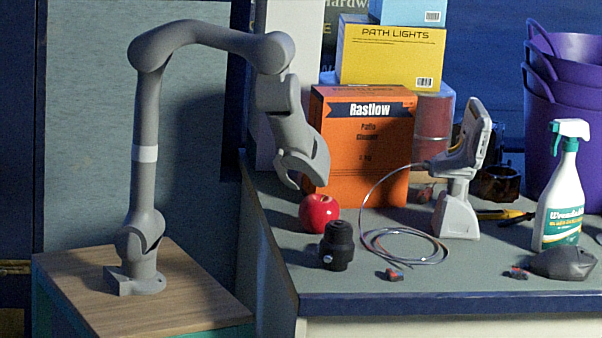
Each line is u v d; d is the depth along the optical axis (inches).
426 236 99.81
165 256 100.83
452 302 89.91
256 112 110.82
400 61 109.22
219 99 111.24
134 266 93.85
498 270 94.83
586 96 103.14
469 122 98.24
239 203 114.86
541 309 91.47
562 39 112.72
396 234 100.04
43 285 97.30
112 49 108.02
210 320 90.84
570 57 113.29
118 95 109.48
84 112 109.44
